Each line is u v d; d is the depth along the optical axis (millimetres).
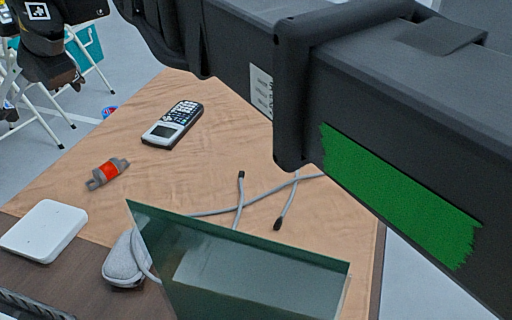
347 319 513
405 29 113
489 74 89
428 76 89
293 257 293
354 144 103
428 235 92
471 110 76
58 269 587
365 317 515
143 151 821
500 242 75
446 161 79
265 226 647
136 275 538
